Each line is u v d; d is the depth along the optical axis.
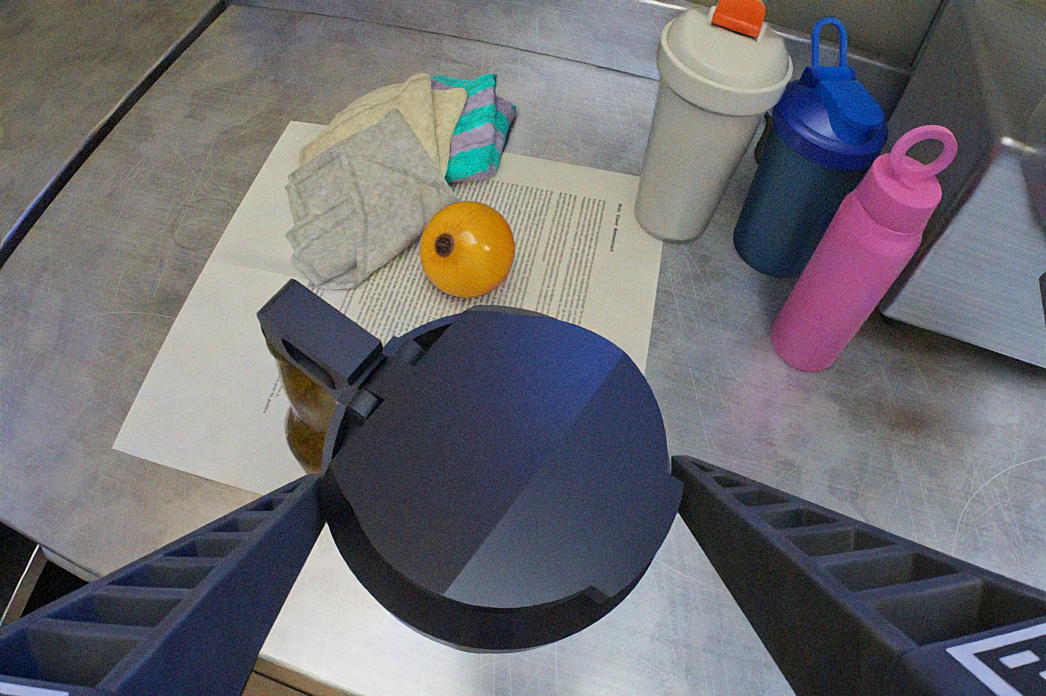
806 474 0.524
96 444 0.520
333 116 0.724
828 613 0.089
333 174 0.641
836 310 0.499
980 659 0.065
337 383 0.191
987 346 0.554
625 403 0.168
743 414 0.550
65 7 0.869
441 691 0.437
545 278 0.614
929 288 0.526
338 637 0.453
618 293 0.608
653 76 0.764
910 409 0.555
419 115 0.646
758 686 0.440
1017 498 0.511
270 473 0.513
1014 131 0.401
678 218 0.606
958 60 0.491
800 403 0.556
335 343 0.185
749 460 0.530
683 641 0.457
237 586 0.111
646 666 0.448
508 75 0.765
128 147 0.701
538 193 0.667
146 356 0.564
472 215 0.549
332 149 0.653
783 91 0.487
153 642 0.081
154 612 0.097
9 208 0.655
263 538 0.128
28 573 0.803
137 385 0.550
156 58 0.787
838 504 0.511
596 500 0.157
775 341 0.578
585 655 0.452
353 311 0.592
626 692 0.439
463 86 0.695
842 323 0.508
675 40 0.481
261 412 0.540
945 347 0.589
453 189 0.668
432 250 0.556
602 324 0.591
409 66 0.771
